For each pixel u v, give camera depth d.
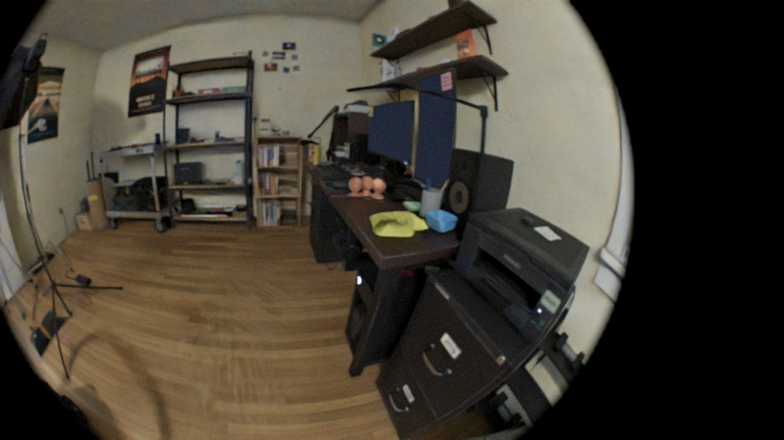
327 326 1.114
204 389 0.613
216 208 2.517
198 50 2.012
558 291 0.159
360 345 0.702
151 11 1.306
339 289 1.447
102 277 1.140
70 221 1.584
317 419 0.533
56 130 1.194
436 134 0.865
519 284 0.308
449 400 0.276
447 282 0.474
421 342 0.493
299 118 2.432
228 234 2.178
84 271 1.105
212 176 2.480
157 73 1.994
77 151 1.710
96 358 0.471
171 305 1.119
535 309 0.207
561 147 0.367
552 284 0.181
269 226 2.397
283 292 1.404
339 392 0.678
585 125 0.210
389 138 1.347
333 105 2.436
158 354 0.725
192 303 1.184
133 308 0.980
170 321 0.986
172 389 0.549
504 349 0.212
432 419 0.286
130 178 2.306
